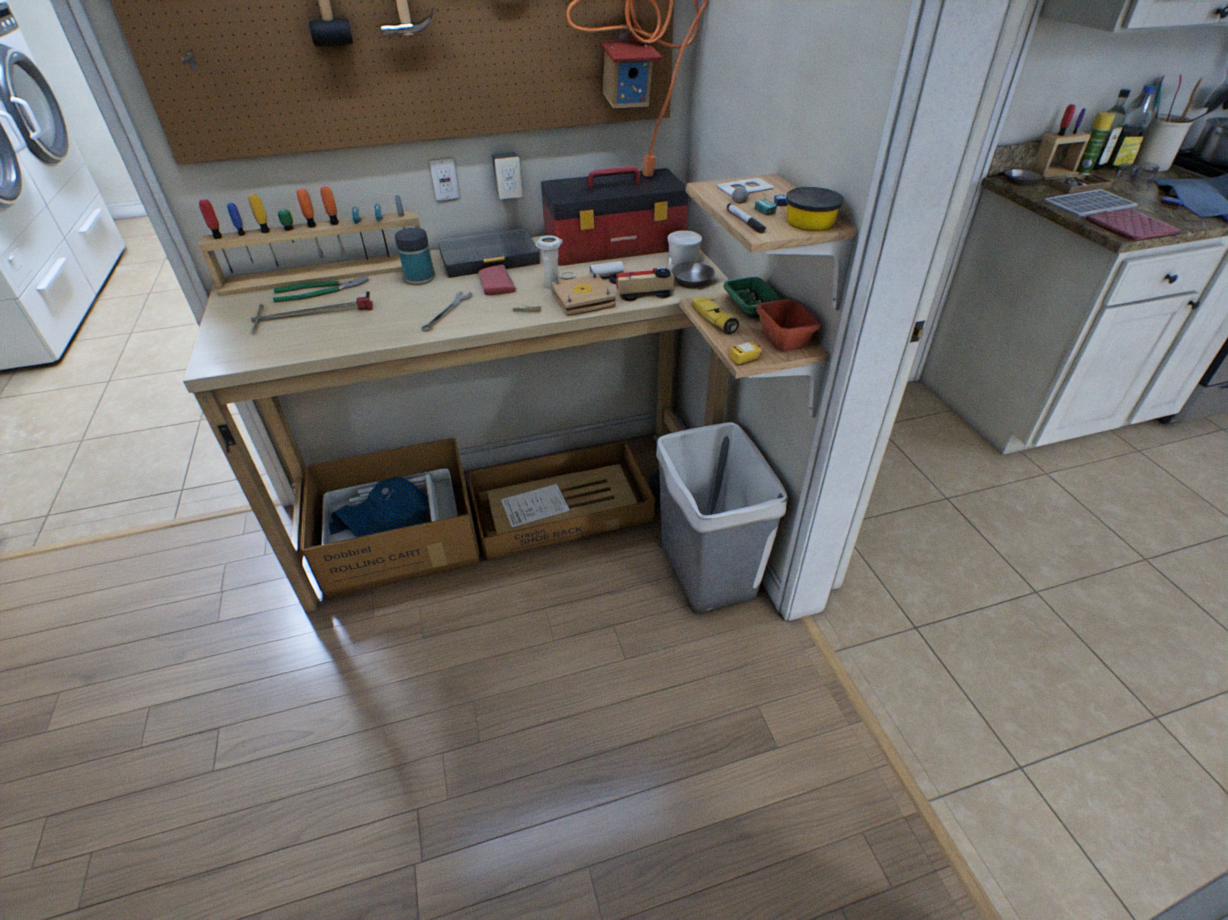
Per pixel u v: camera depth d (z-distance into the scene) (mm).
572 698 1939
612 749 1825
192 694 1953
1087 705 1911
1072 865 1603
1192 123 2680
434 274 1946
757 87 1671
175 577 2278
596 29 1780
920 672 1994
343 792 1743
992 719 1882
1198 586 2224
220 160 1792
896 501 2532
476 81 1823
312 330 1731
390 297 1862
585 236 1966
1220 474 2633
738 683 1971
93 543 2395
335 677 1993
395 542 2134
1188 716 1883
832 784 1752
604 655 2044
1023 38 2236
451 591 2229
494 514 2387
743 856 1625
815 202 1377
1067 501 2526
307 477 2294
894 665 2012
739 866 1608
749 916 1531
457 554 2248
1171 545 2359
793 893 1565
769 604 2182
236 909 1545
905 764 1789
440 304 1830
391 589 2236
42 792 1743
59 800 1728
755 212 1469
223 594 2223
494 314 1787
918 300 1457
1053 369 2421
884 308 1435
